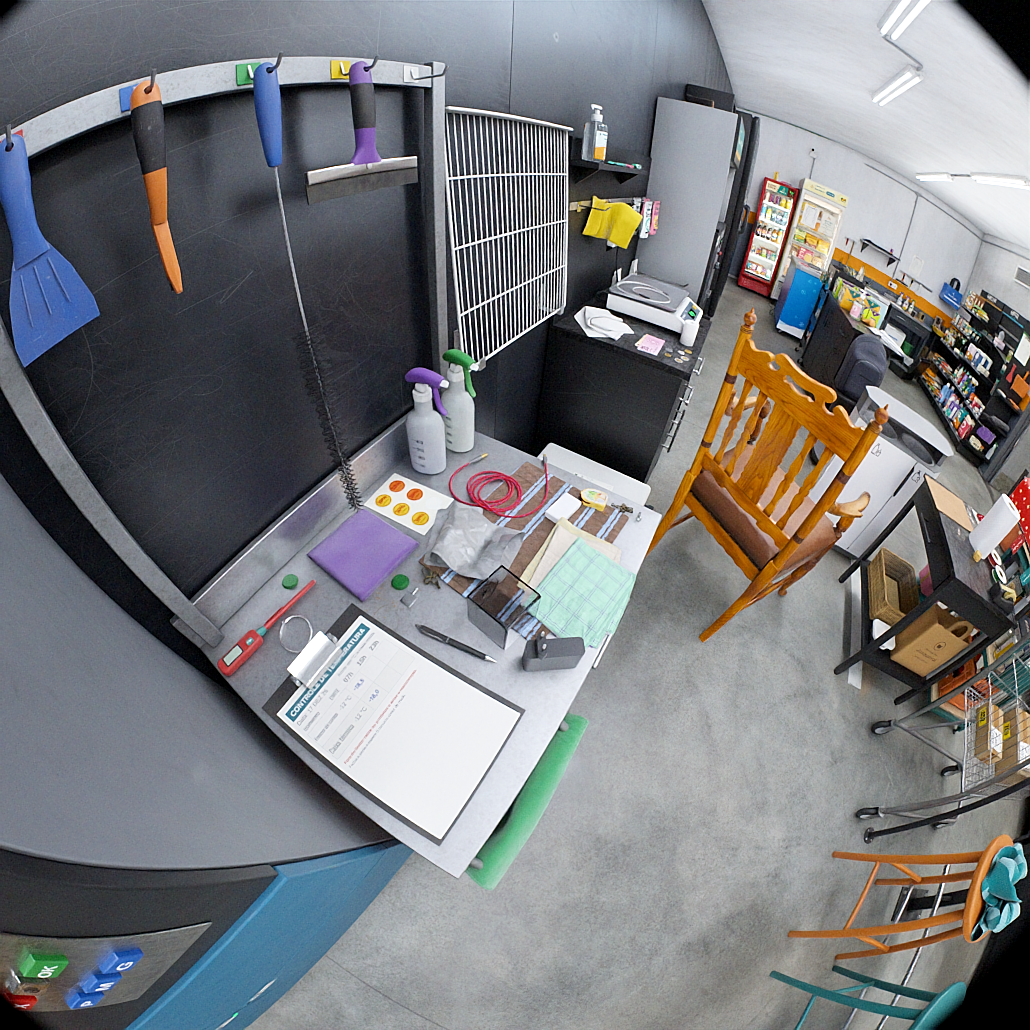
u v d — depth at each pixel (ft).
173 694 1.182
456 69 1.520
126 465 1.262
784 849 2.792
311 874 0.764
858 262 12.619
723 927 2.307
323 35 0.887
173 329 1.220
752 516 3.755
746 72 6.567
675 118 3.945
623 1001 1.869
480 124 1.917
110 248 0.832
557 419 5.048
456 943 2.459
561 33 1.848
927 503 3.335
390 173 1.435
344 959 2.206
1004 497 2.166
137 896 0.246
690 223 5.022
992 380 7.222
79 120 0.399
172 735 0.859
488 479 2.825
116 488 1.250
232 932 0.498
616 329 4.204
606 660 4.590
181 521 1.612
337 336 2.002
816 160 10.706
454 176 2.058
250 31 0.660
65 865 0.168
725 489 4.182
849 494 4.931
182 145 0.823
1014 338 5.458
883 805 2.760
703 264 5.349
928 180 5.980
